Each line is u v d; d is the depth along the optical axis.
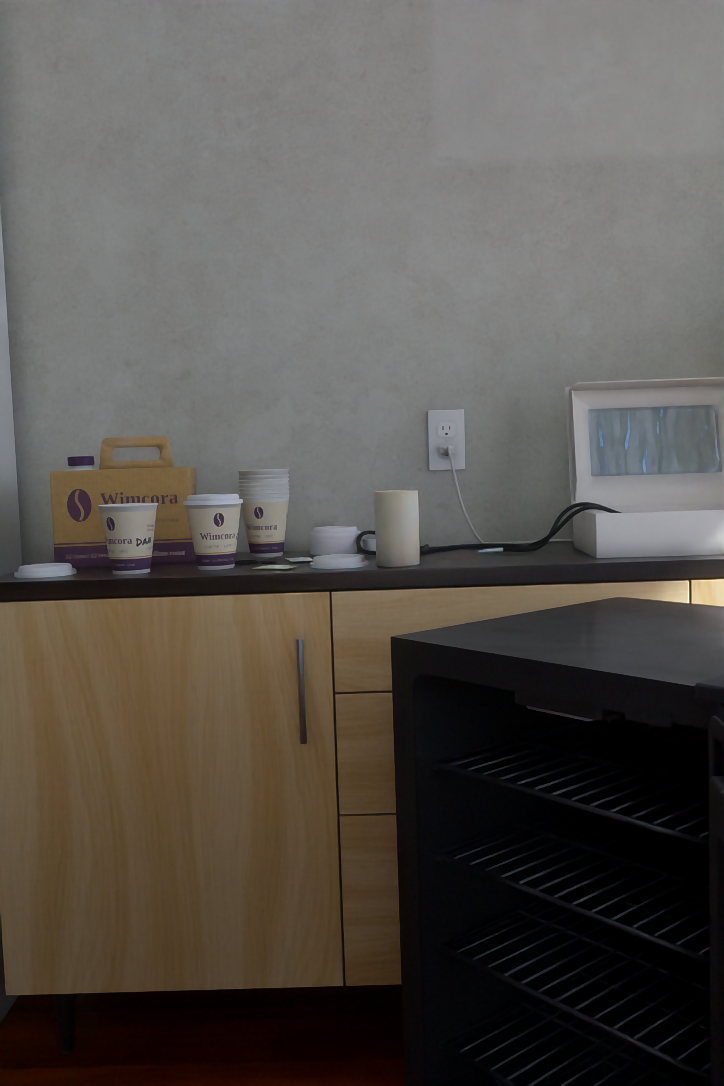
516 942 1.342
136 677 1.547
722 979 0.798
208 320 1.935
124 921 1.578
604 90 1.895
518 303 1.928
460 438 1.943
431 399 1.944
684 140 1.902
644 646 1.109
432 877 1.238
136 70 1.900
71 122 1.908
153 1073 1.595
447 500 1.959
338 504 1.961
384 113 1.902
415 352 1.937
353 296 1.929
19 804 1.564
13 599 1.538
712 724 0.838
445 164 1.909
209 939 1.579
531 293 1.926
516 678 1.075
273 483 1.804
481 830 1.290
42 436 1.956
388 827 1.562
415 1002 1.245
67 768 1.559
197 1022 1.738
